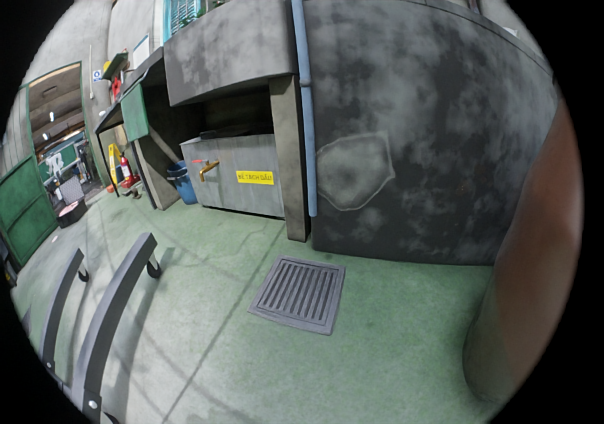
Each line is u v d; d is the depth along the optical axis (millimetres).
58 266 446
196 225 794
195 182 828
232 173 715
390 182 402
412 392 176
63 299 220
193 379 248
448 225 386
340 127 381
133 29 794
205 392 224
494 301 137
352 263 542
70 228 863
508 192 249
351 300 431
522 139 164
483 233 339
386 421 136
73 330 201
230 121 1116
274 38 307
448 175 329
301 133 473
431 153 325
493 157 244
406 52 234
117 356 225
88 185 2441
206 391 227
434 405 119
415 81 262
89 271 489
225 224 785
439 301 352
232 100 1029
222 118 1123
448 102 250
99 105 1310
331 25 256
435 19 151
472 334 186
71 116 3275
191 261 597
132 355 251
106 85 1290
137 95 481
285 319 402
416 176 367
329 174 451
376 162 391
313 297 453
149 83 617
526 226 100
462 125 257
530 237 85
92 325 184
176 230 770
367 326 357
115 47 952
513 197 242
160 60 415
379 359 276
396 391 194
